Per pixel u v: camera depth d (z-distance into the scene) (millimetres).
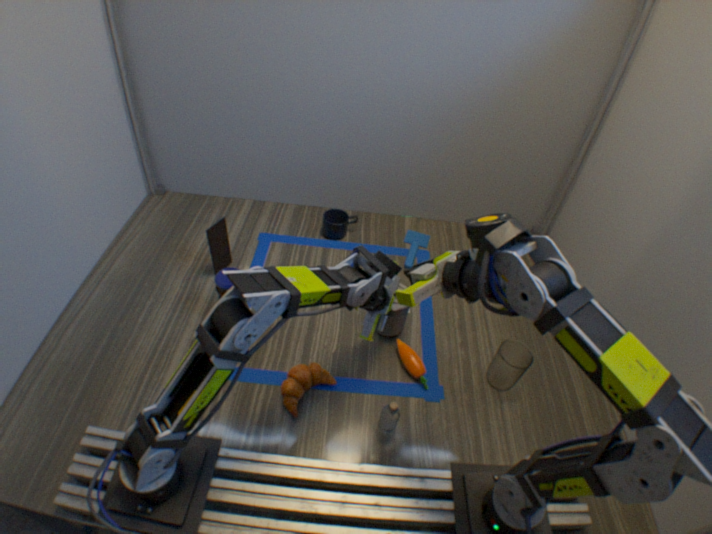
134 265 1136
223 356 561
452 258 597
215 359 557
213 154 1304
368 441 835
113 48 1045
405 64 1076
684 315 761
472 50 1036
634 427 384
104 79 1046
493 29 995
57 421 783
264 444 808
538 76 1067
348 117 1193
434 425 873
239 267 1172
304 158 1297
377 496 719
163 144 1286
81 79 949
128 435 600
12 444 731
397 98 1143
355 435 842
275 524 666
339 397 904
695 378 709
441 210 1404
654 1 876
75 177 989
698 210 748
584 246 1173
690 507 658
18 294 828
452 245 1337
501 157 1248
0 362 783
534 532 667
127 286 1076
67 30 861
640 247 923
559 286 459
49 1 781
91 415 805
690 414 376
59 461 725
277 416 856
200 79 1132
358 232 1340
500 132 1191
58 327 953
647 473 386
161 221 1290
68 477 706
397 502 713
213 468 720
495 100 1125
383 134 1224
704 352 697
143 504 644
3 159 742
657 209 873
